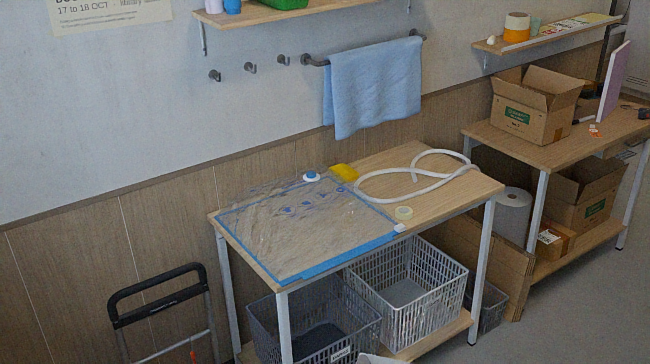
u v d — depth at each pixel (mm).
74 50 1438
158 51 1561
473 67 2331
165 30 1549
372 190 1963
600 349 2317
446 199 1901
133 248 1761
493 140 2318
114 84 1529
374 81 1923
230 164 1841
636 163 3648
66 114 1489
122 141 1605
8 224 1512
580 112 2538
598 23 2438
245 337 2201
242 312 2138
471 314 2281
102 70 1496
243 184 1903
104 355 1860
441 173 2015
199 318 2029
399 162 2133
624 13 4769
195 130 1722
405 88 2005
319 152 2038
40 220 1560
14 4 1324
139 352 1937
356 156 2151
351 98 1897
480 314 2358
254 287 2122
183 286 1931
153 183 1707
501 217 2469
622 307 2523
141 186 1688
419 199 1905
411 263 2629
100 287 1750
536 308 2531
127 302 1828
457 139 2456
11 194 1491
